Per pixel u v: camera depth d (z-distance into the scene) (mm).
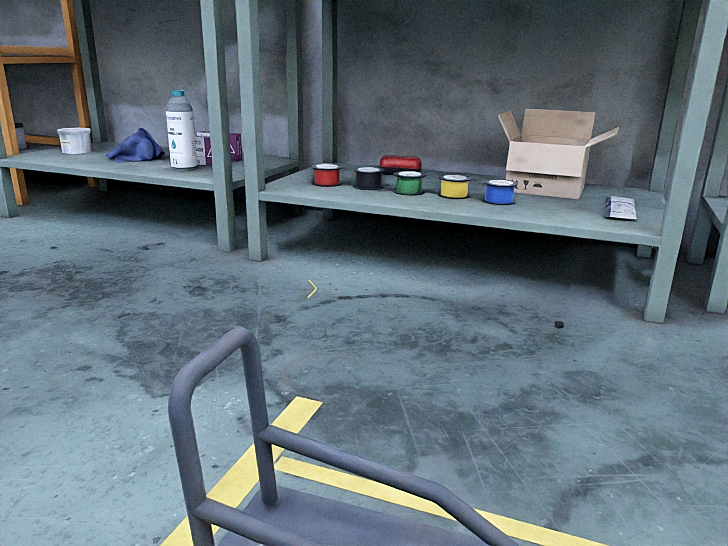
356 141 2106
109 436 932
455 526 770
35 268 1615
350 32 1989
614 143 1814
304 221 2106
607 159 1835
